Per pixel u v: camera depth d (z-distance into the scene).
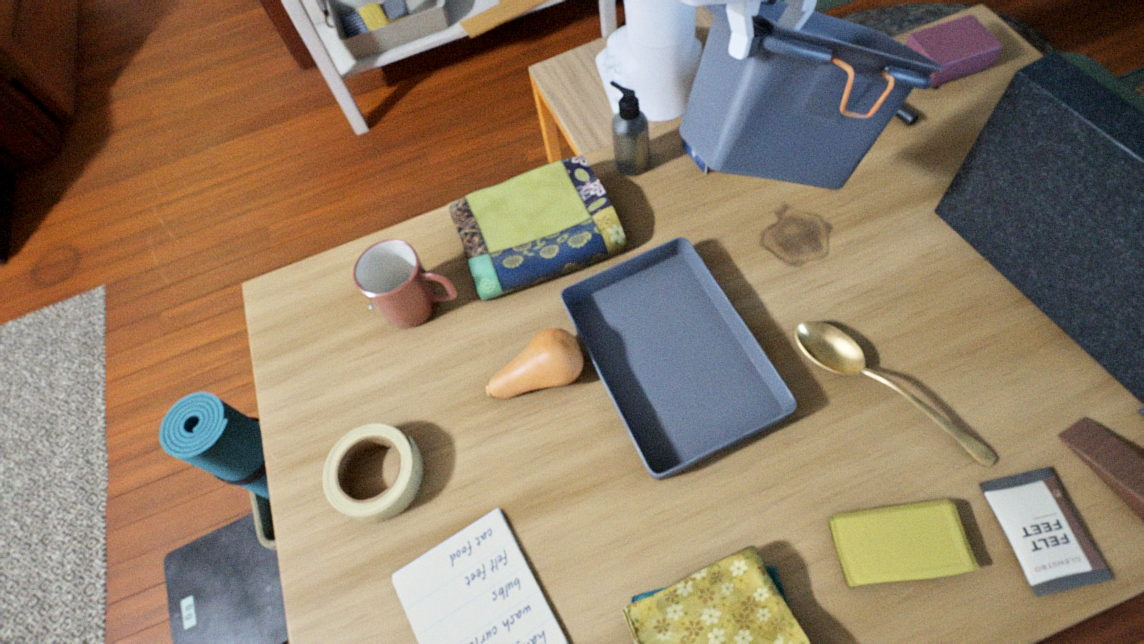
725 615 0.619
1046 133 0.650
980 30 0.933
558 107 1.195
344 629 0.682
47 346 1.824
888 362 0.754
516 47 2.212
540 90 1.241
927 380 0.739
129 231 2.008
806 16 0.531
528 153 1.972
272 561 1.440
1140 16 1.952
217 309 1.824
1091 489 0.664
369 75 2.231
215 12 2.515
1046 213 0.694
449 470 0.753
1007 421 0.706
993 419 0.709
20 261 2.000
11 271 1.984
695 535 0.687
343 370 0.833
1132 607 1.233
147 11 2.572
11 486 1.626
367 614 0.687
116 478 1.608
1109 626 1.223
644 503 0.709
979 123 0.906
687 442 0.732
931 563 0.629
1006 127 0.688
